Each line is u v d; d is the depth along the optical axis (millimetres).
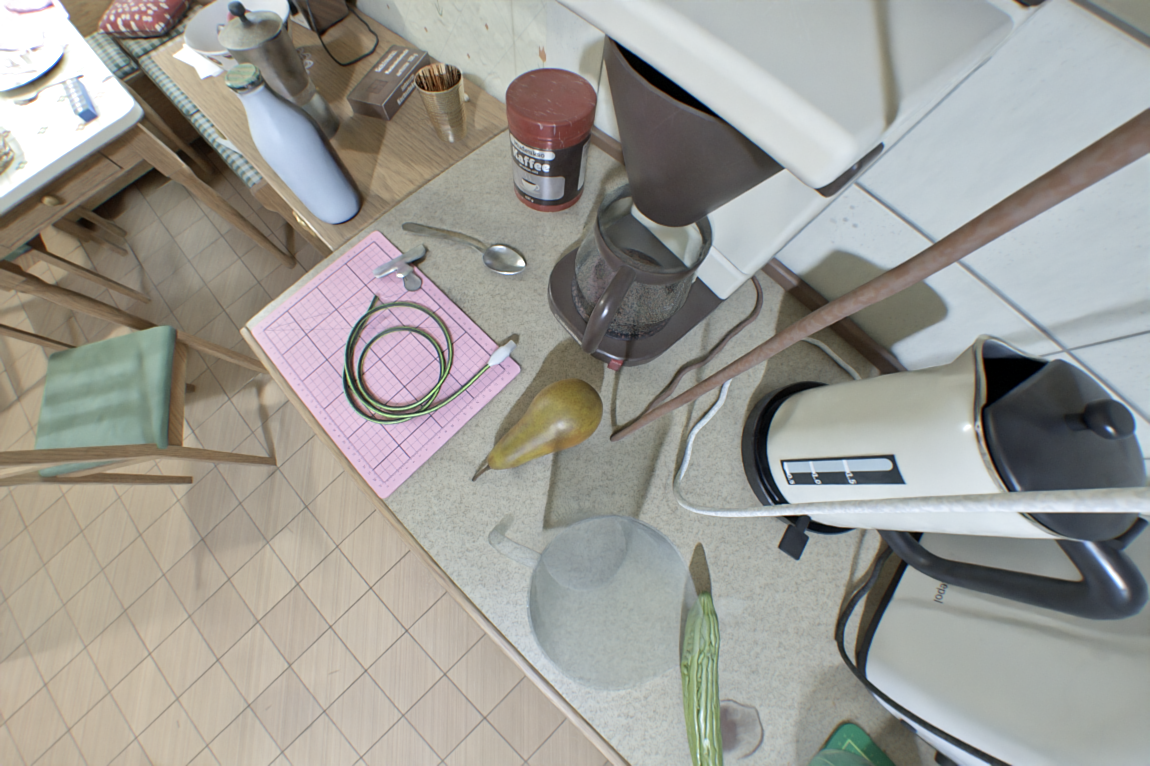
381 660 1062
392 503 356
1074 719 176
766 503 348
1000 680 214
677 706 308
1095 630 191
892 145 185
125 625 1061
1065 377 171
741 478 368
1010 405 167
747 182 163
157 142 825
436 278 426
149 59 1186
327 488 1206
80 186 773
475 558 343
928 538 328
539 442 320
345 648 1069
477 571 340
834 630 326
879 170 276
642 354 370
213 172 1591
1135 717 158
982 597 256
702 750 274
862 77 99
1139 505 69
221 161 1614
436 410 379
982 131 212
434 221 449
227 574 1118
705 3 107
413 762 984
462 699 1037
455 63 593
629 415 385
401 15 591
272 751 979
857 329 394
